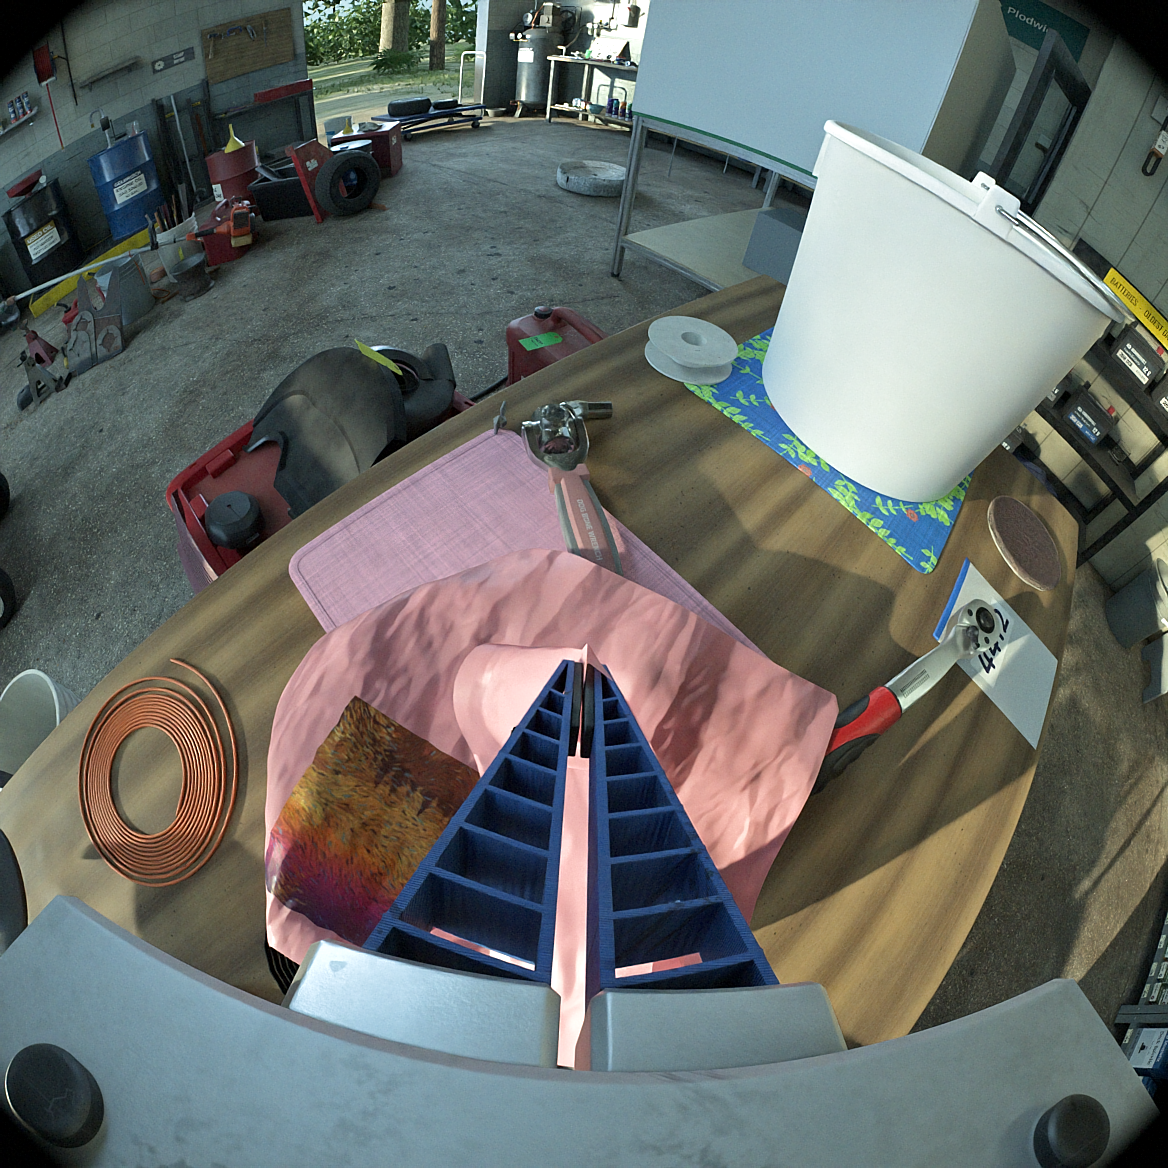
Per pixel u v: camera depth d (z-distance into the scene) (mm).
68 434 1454
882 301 301
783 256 1796
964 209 200
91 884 206
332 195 2225
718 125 1295
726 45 1013
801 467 443
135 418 1512
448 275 2071
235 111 2362
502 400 444
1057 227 1034
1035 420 1632
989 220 193
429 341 1795
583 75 3967
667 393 472
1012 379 280
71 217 2008
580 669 125
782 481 433
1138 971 767
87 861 213
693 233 2092
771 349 469
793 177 1294
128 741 262
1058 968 849
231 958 211
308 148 2071
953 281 246
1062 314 214
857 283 311
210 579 720
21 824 206
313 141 2085
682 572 375
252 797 264
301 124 3059
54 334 1874
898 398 348
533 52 3566
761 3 808
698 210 2882
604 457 421
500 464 401
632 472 417
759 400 483
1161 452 1136
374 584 340
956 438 351
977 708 344
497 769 79
